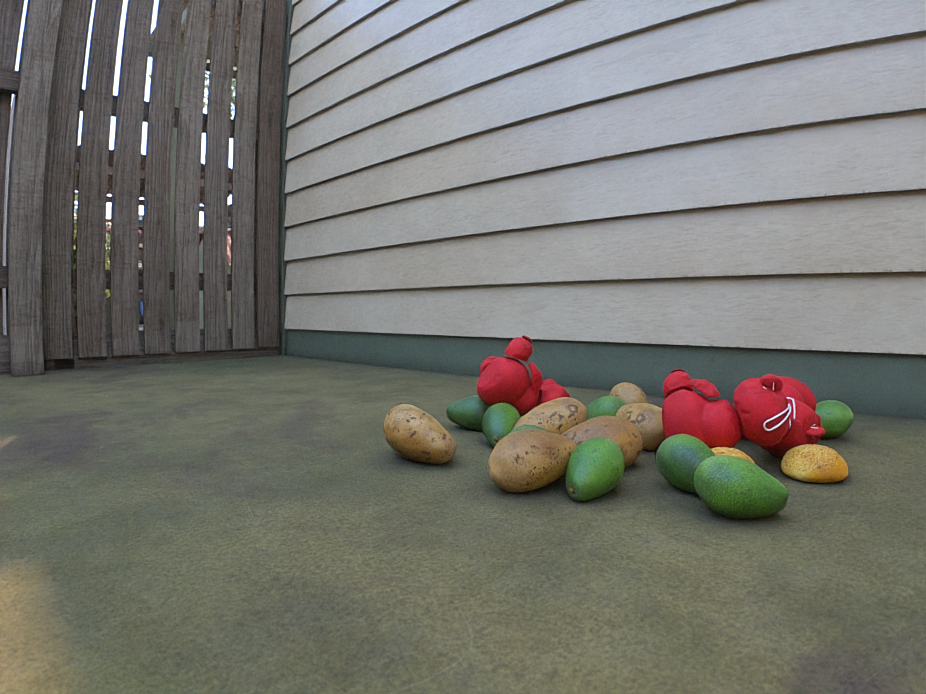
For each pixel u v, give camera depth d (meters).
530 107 1.386
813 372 0.965
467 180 1.545
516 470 0.535
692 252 1.119
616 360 1.256
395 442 0.658
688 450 0.530
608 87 1.230
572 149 1.307
